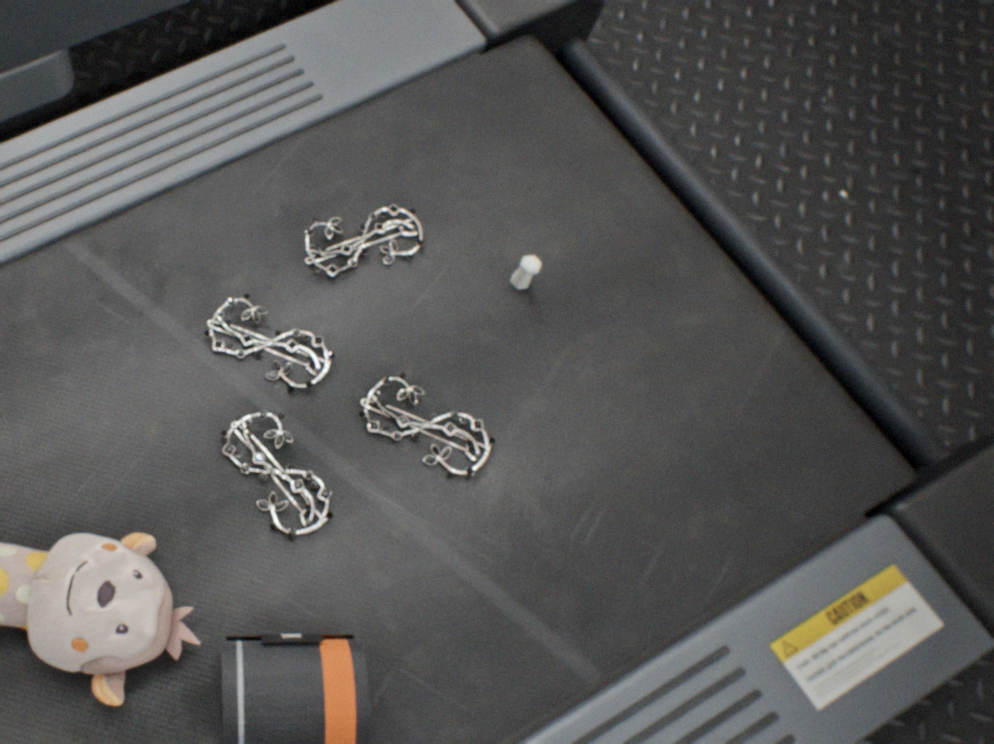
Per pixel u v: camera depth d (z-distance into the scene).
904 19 0.857
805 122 0.810
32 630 0.455
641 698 0.483
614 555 0.517
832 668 0.490
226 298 0.579
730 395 0.555
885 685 0.487
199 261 0.589
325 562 0.514
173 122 0.626
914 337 0.729
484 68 0.652
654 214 0.605
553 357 0.564
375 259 0.590
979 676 0.629
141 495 0.529
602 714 0.480
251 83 0.639
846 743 0.476
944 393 0.711
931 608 0.503
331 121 0.636
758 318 0.576
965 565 0.506
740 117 0.812
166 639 0.467
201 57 0.834
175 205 0.605
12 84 0.711
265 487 0.531
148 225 0.599
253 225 0.600
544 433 0.545
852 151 0.799
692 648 0.493
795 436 0.546
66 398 0.551
